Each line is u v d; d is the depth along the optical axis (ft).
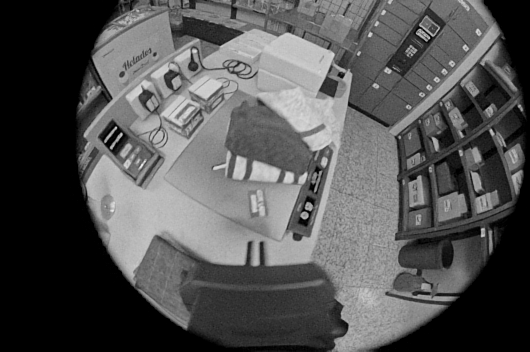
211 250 0.846
